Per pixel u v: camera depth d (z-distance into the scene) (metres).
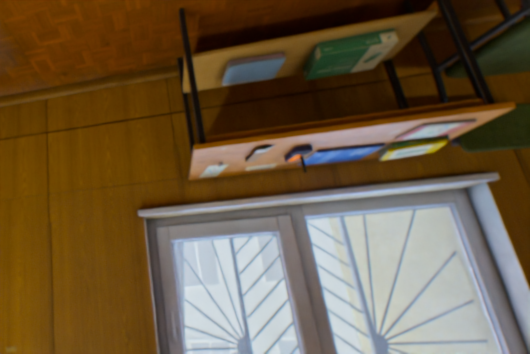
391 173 1.826
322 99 2.005
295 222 1.977
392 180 1.816
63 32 1.895
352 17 1.930
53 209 2.179
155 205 2.048
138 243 2.009
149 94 2.250
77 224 2.119
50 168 2.260
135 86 2.288
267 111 2.055
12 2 1.671
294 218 1.984
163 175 2.086
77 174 2.208
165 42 2.032
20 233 2.183
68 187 2.197
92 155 2.221
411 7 1.807
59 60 2.130
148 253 2.003
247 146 1.527
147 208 2.053
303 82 2.056
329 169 1.896
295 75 2.078
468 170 1.754
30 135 2.368
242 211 2.055
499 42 1.432
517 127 1.625
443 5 1.499
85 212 2.129
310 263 1.905
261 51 1.753
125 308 1.928
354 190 1.805
